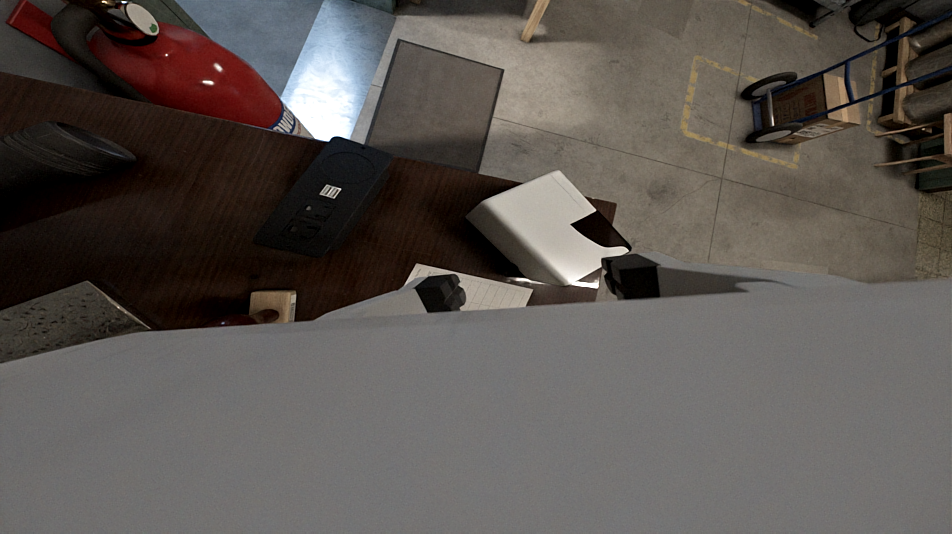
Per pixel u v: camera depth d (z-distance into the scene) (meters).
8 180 0.173
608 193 1.202
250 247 0.226
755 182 1.439
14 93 0.197
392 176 0.259
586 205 0.217
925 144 1.831
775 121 1.415
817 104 1.267
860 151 1.692
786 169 1.508
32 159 0.168
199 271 0.216
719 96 1.418
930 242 1.814
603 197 1.194
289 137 0.239
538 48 1.166
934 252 1.817
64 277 0.196
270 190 0.233
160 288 0.209
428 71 1.033
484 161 1.068
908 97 1.692
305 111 0.916
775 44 1.562
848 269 1.579
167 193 0.215
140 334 0.055
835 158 1.624
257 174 0.231
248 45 0.892
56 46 0.249
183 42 0.251
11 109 0.196
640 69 1.299
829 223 1.566
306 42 0.937
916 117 1.686
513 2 1.152
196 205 0.219
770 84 1.331
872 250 1.649
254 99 0.301
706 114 1.386
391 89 0.993
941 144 1.770
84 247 0.200
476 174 0.280
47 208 0.197
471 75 1.075
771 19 1.569
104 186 0.206
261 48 0.901
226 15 0.883
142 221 0.210
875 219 1.679
